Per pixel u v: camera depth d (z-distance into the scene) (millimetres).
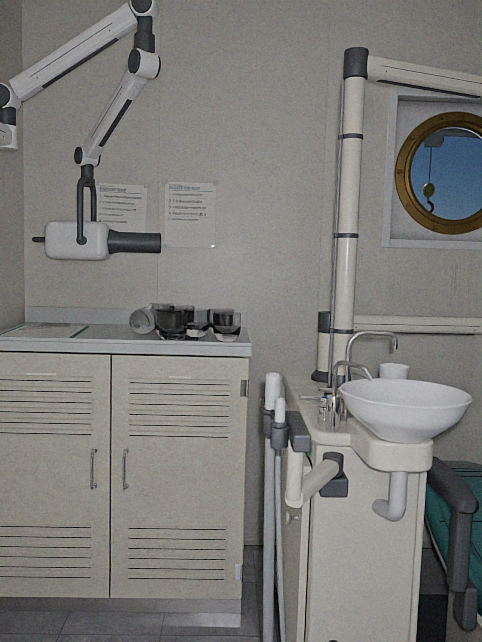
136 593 1823
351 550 1268
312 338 2289
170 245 2233
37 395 1749
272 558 1090
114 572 1814
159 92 2175
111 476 1782
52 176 2196
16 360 1736
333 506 1256
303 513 1306
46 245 1871
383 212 2242
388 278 2273
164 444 1776
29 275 2232
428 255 2268
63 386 1747
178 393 1753
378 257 2263
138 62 1530
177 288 2253
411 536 1268
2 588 1809
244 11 2154
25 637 1755
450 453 2355
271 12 2157
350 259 1526
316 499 1254
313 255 2255
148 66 1546
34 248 2222
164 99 2178
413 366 2313
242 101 2187
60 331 1942
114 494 1788
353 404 1059
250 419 2316
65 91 2165
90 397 1754
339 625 1285
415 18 2174
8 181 2045
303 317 2279
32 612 1879
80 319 2234
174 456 1781
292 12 2159
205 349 1748
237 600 1903
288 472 1025
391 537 1267
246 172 2215
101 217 2215
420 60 2190
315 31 2168
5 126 1588
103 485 1784
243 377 1761
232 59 2170
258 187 2222
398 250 2263
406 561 1274
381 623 1287
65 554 1796
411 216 2332
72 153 2189
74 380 1740
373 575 1275
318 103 2196
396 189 2322
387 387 1213
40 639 1748
